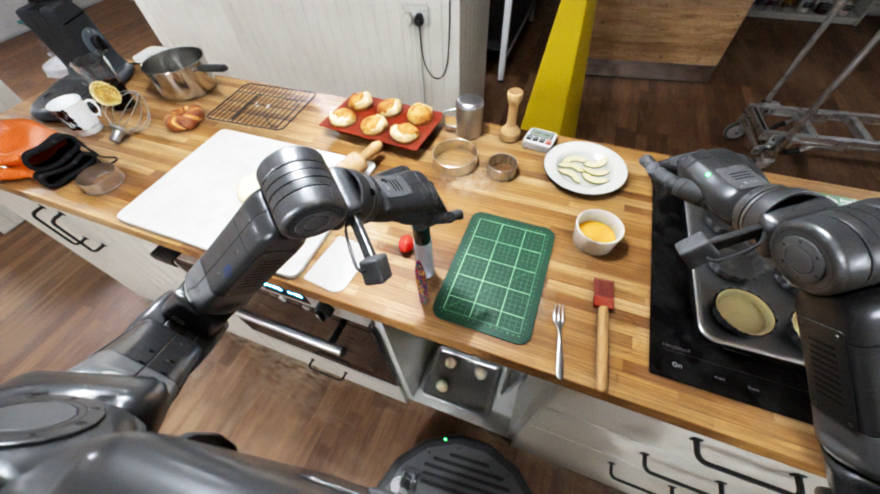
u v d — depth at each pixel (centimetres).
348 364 114.5
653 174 45.5
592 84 278.5
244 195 79.1
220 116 104.8
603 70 281.9
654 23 249.8
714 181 38.9
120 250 105.8
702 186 39.8
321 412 139.1
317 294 66.4
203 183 84.8
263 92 112.3
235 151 92.1
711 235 69.8
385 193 41.0
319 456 129.9
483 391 132.0
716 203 38.2
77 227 102.8
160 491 10.8
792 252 29.9
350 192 37.0
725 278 63.2
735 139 230.0
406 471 104.0
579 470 112.1
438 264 69.0
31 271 188.4
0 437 15.3
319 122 100.7
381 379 114.0
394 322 63.0
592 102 263.2
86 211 82.4
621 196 78.0
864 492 30.7
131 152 95.8
